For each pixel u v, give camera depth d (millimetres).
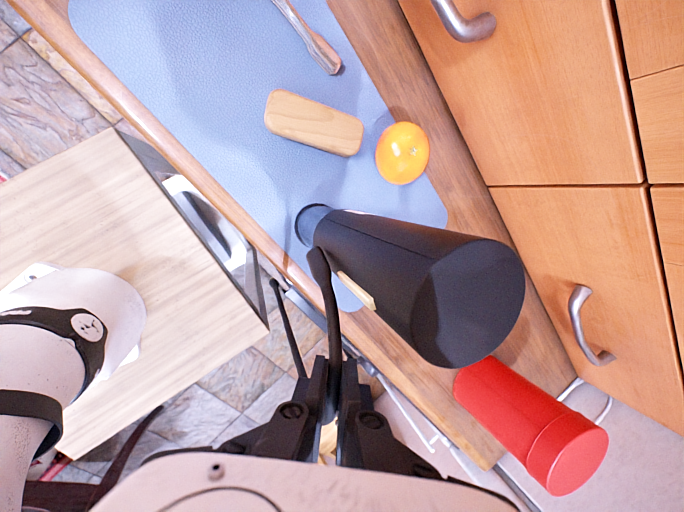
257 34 247
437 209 353
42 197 351
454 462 1175
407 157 270
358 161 306
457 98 301
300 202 299
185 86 242
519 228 375
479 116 296
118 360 372
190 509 54
